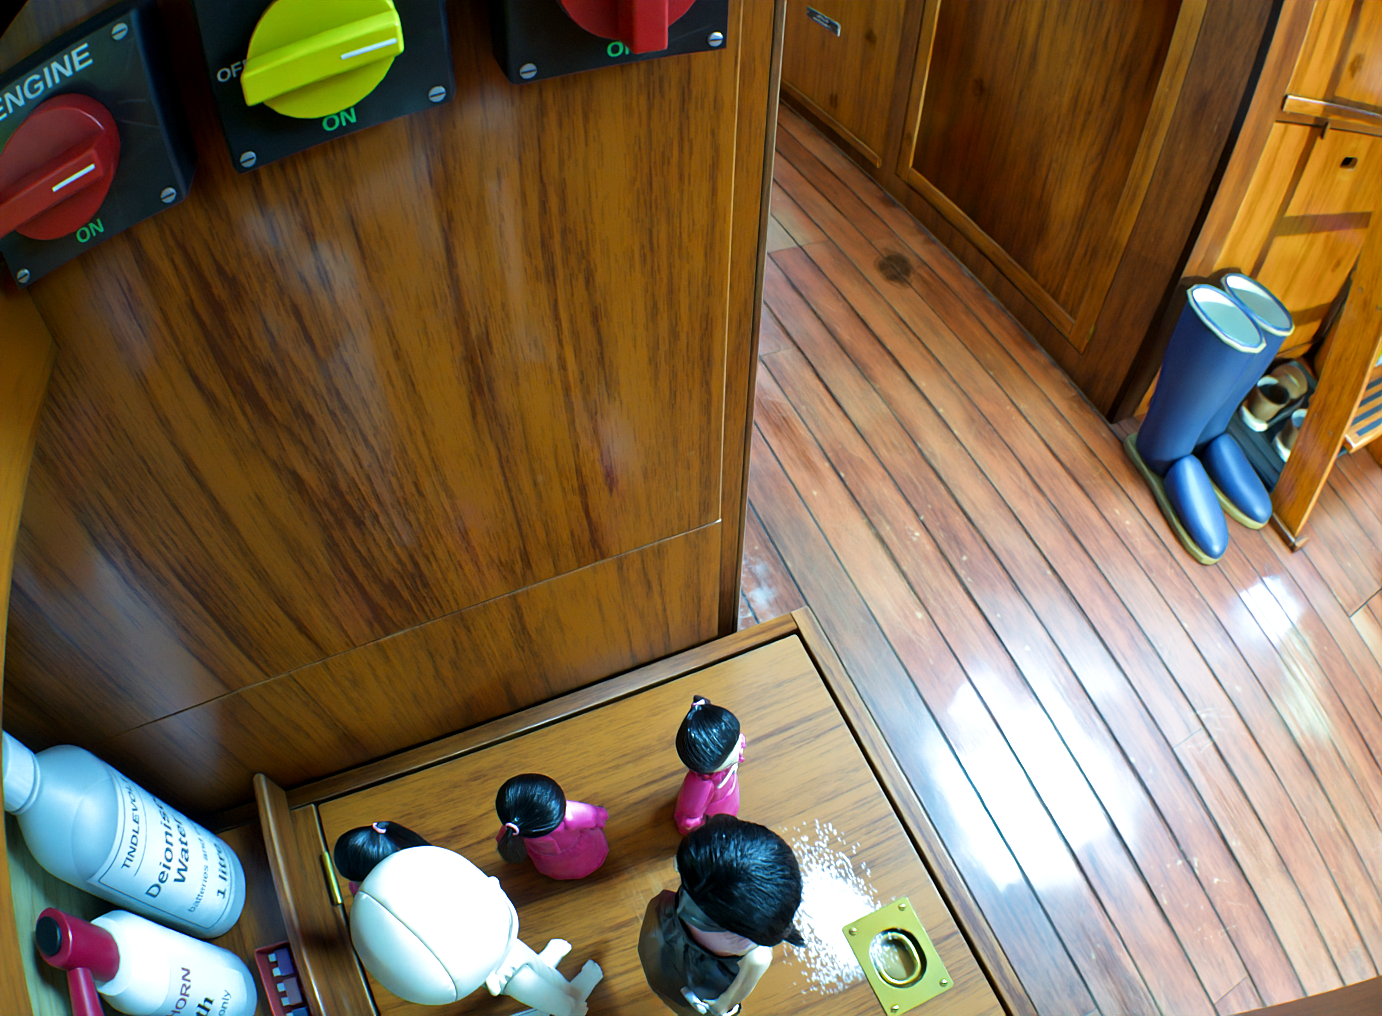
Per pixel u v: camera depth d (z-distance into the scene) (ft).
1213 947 2.857
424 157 0.771
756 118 0.977
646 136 0.879
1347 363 3.362
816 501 4.125
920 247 5.452
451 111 0.742
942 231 5.443
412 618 1.402
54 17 0.386
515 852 1.333
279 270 0.784
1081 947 2.900
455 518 1.256
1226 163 3.031
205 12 0.441
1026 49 3.909
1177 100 3.122
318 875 1.556
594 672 1.852
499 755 1.767
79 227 0.490
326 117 0.593
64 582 0.911
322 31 0.496
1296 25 2.371
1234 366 3.467
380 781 1.712
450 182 0.812
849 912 1.608
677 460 1.392
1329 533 4.224
